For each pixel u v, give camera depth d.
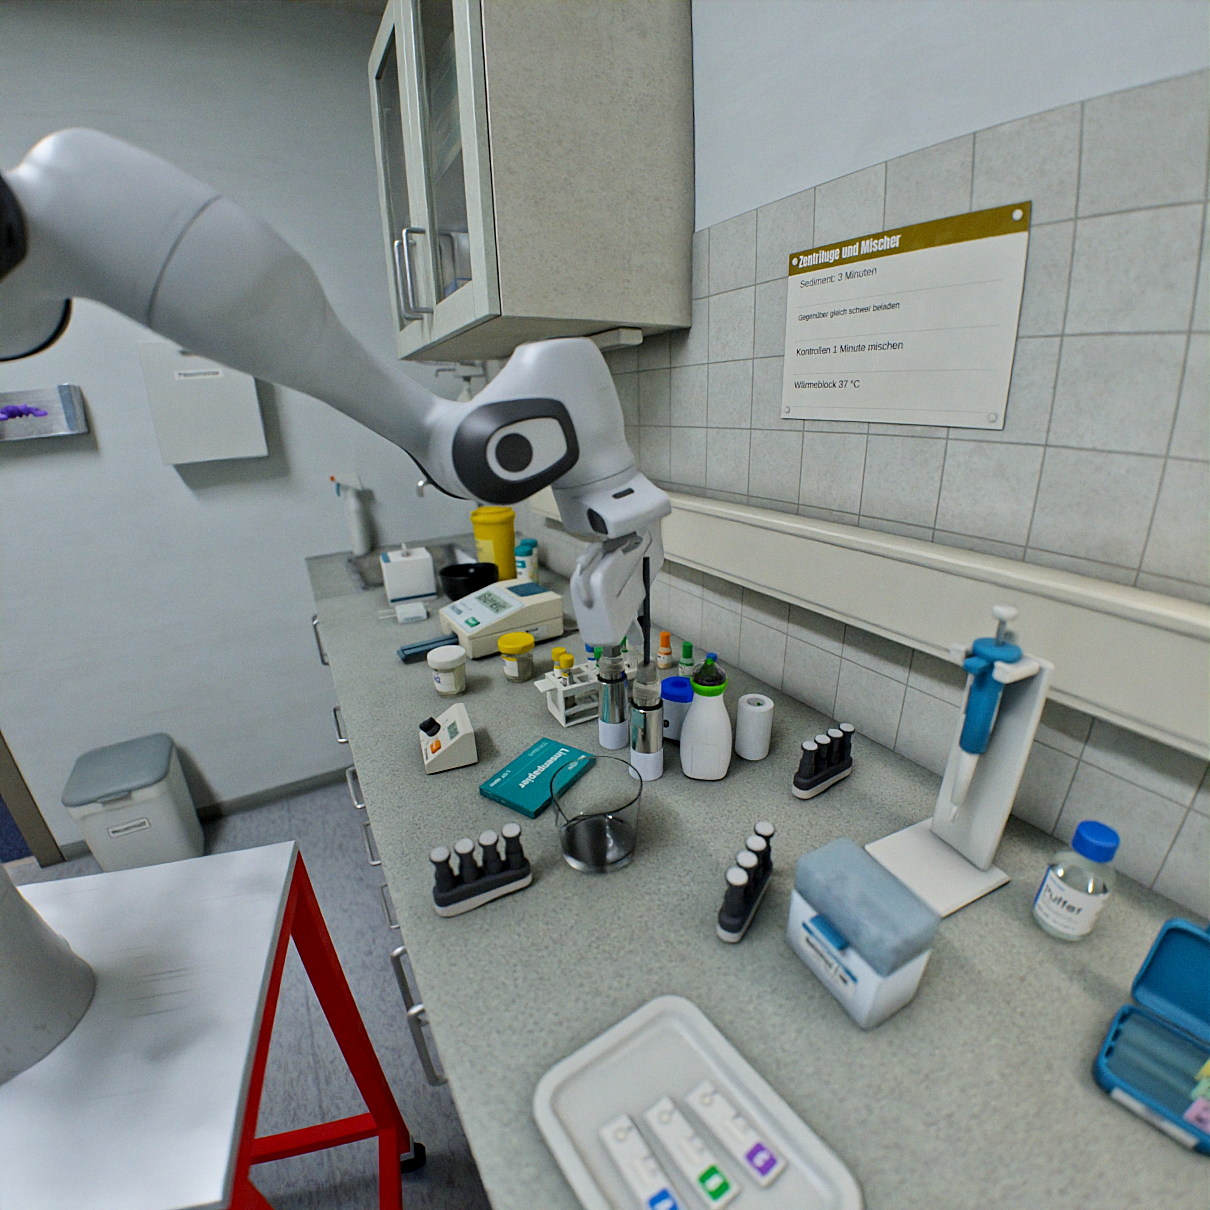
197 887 0.582
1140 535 0.428
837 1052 0.361
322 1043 1.155
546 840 0.579
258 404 1.511
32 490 1.377
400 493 1.903
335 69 1.432
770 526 0.742
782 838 0.568
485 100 0.627
